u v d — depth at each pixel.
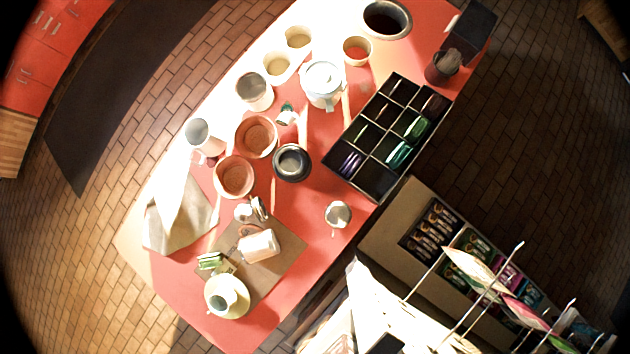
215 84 1.784
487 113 1.720
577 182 1.666
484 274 0.447
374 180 0.794
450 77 0.786
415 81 0.864
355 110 0.864
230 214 0.857
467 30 0.738
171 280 0.850
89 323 1.713
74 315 1.721
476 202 1.689
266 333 0.831
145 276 0.853
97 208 1.765
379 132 0.852
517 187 1.685
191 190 0.860
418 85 0.808
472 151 1.709
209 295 0.822
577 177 1.668
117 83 1.814
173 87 1.795
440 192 1.701
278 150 0.793
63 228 1.768
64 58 1.665
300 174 0.781
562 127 1.695
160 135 1.777
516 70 1.731
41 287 1.747
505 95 1.723
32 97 1.532
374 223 1.098
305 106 0.869
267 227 0.847
